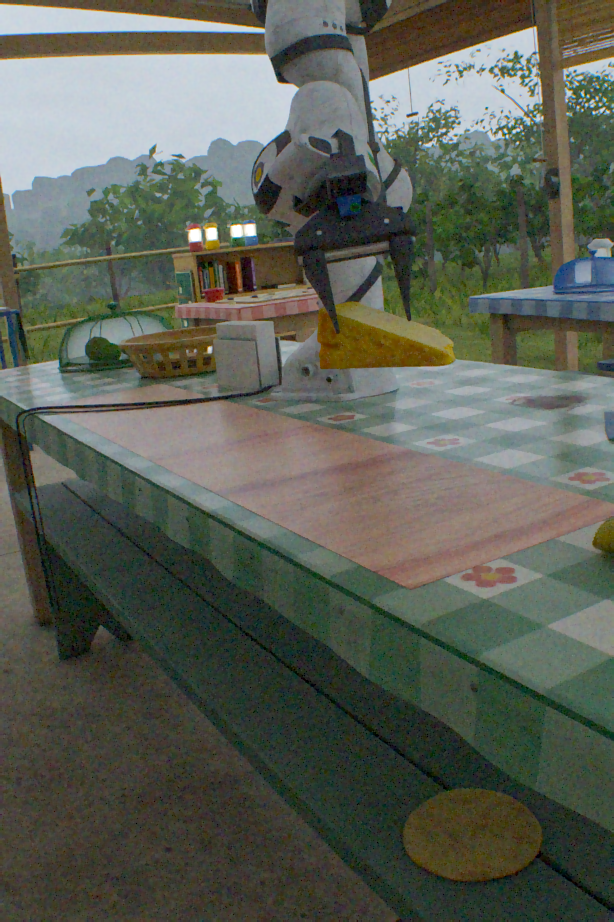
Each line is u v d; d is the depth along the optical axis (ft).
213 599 4.725
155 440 4.082
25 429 5.524
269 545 2.536
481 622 1.887
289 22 3.468
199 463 3.554
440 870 2.480
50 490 7.369
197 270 17.755
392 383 4.728
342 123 3.154
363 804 2.855
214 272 17.915
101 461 3.999
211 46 17.846
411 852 2.574
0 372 7.687
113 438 4.229
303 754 3.188
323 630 2.303
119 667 7.118
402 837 2.665
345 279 4.518
